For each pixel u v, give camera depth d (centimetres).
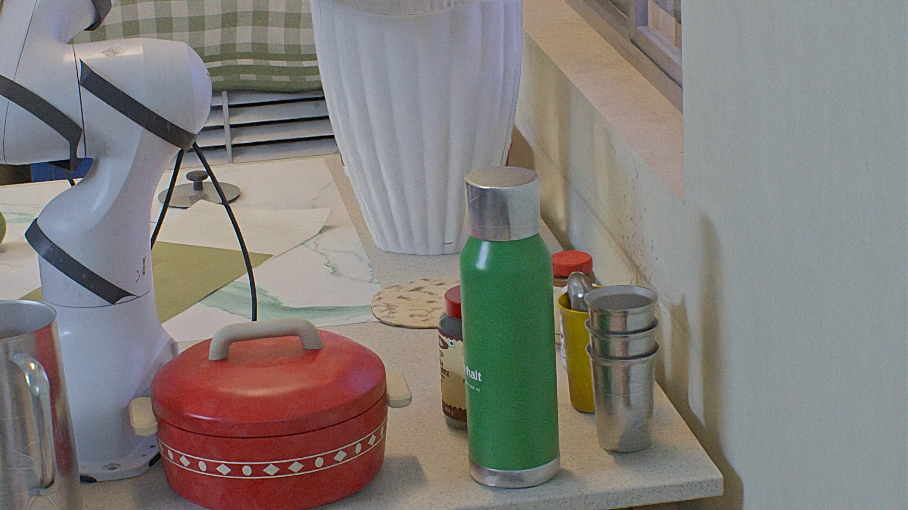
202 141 369.5
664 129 256.3
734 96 208.4
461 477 219.9
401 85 272.5
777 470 206.9
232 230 294.8
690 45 221.7
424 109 273.5
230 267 281.0
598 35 299.5
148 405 219.7
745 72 204.1
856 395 182.5
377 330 258.6
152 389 217.5
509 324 211.6
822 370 190.6
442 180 277.3
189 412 211.6
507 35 272.9
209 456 211.6
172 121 224.7
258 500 212.4
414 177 277.2
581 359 231.1
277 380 212.8
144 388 228.8
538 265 211.1
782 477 205.5
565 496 215.3
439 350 230.4
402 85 272.5
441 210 279.1
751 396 212.9
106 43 225.5
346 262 281.0
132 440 226.7
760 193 203.3
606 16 304.1
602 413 222.8
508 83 275.0
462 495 216.1
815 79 184.7
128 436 225.8
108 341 228.2
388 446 227.8
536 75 299.3
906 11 162.7
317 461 211.8
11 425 208.7
